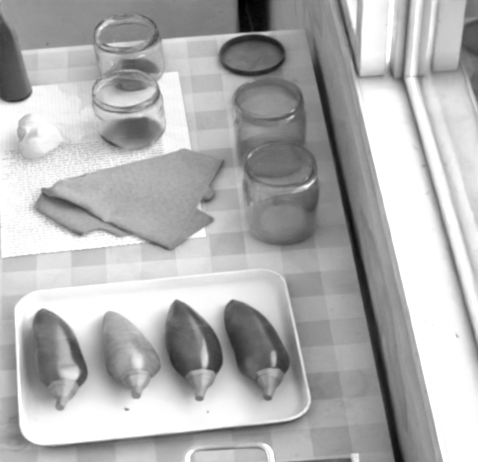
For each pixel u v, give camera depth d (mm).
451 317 1302
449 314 1304
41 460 1397
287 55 1813
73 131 1728
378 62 1516
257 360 1427
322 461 1304
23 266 1579
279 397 1436
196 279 1533
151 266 1571
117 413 1430
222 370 1463
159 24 2729
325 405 1430
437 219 1388
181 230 1601
